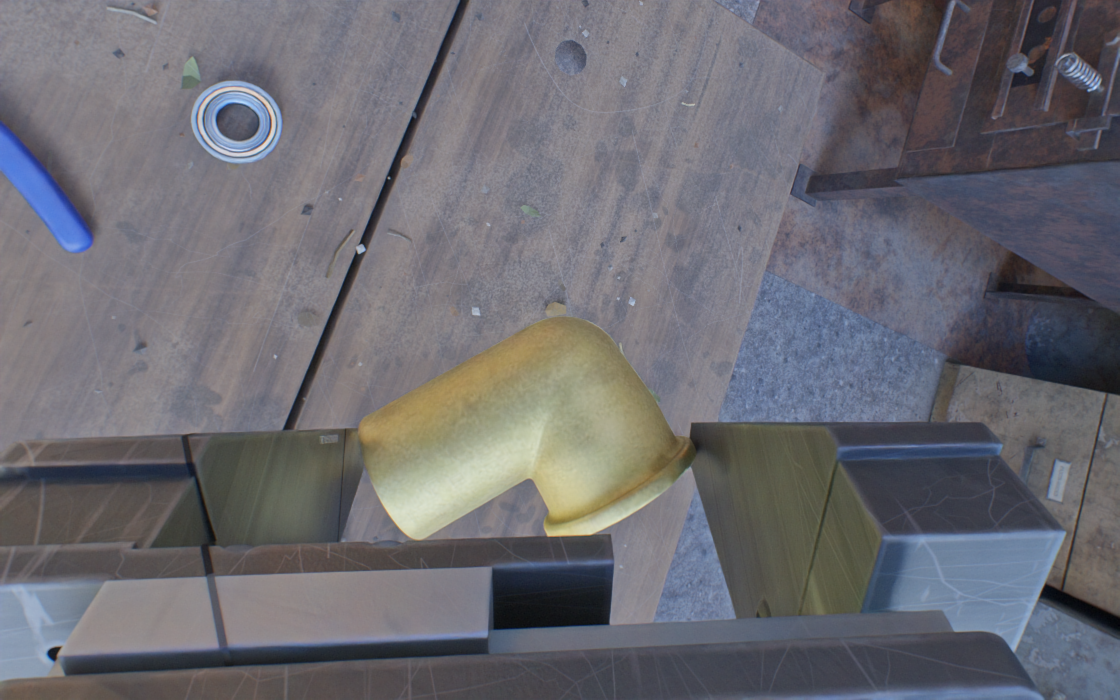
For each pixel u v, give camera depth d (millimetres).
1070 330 1690
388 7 296
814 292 1483
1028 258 1335
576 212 334
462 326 311
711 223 367
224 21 270
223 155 263
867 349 1553
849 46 1521
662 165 354
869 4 1511
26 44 244
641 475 164
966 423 104
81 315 251
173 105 263
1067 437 1353
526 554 77
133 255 258
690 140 361
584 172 336
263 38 276
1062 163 938
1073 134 917
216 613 69
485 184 315
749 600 137
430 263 305
